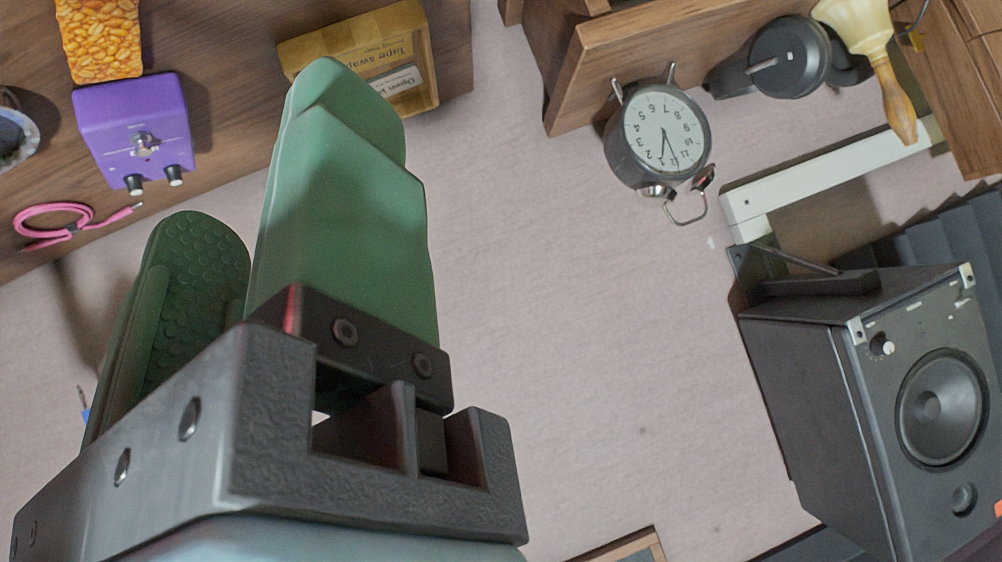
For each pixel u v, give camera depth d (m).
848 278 0.469
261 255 0.079
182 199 0.576
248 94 0.423
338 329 0.069
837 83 0.547
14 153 0.313
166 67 0.340
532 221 0.628
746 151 0.649
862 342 0.408
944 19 0.504
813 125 0.657
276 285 0.072
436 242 0.620
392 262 0.089
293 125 0.096
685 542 0.631
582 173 0.634
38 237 0.494
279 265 0.074
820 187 0.628
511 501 0.076
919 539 0.408
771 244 0.640
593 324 0.630
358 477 0.055
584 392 0.627
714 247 0.643
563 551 0.620
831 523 0.526
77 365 0.586
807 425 0.514
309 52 0.373
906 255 0.619
